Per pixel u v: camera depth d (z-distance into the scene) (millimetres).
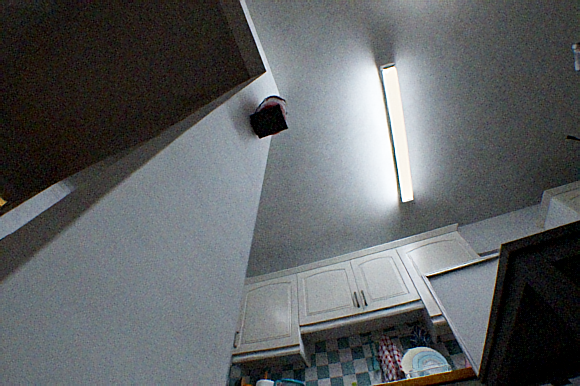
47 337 102
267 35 1654
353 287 2046
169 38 1664
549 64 1671
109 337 130
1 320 89
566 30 1549
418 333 1749
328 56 1717
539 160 2084
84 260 131
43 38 1599
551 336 707
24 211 1443
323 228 2529
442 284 1312
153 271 178
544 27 1549
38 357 96
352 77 1786
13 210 1385
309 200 2355
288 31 1639
